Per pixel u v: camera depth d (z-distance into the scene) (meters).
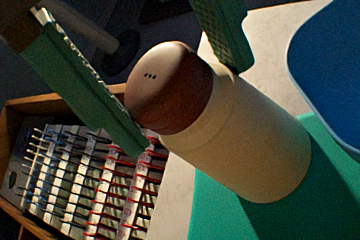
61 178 0.460
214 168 0.152
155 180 0.342
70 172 0.464
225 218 0.206
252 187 0.170
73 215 0.406
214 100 0.134
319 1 0.225
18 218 0.502
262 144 0.150
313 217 0.169
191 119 0.129
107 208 0.398
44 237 0.427
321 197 0.171
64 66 0.102
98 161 0.462
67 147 0.514
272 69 0.231
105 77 2.210
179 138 0.142
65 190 0.455
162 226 0.237
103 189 0.413
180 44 0.131
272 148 0.155
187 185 0.239
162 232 0.235
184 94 0.121
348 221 0.154
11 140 0.720
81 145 0.495
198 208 0.223
